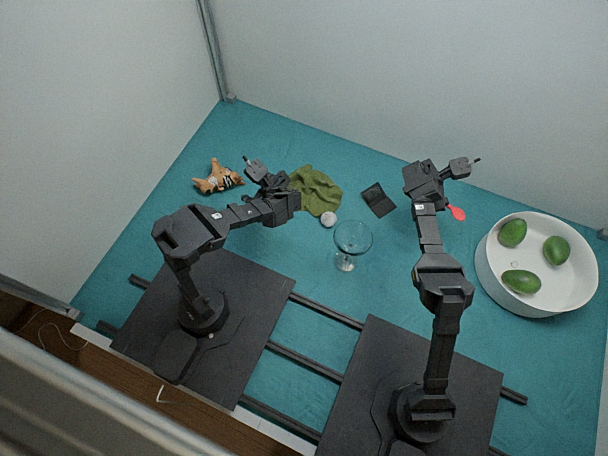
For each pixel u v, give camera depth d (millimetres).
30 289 903
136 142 1092
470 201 1255
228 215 764
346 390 980
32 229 878
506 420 979
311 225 1211
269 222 868
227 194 1257
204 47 1218
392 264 1158
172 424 121
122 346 1021
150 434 100
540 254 1166
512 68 895
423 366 1007
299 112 1346
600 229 1205
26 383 104
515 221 1114
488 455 945
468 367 1008
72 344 1877
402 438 927
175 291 1087
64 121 845
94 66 862
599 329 1081
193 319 972
